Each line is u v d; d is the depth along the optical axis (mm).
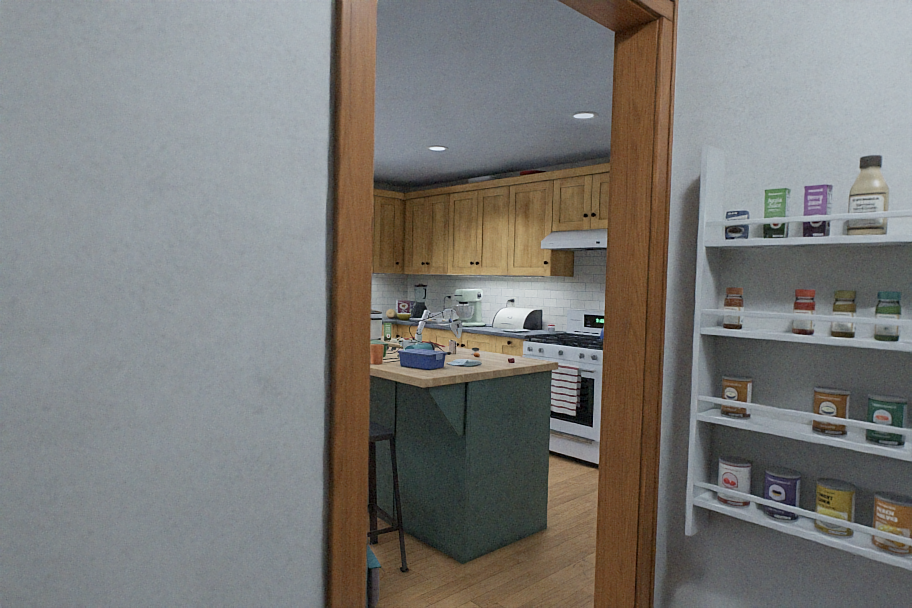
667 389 1668
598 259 4952
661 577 1688
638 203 1607
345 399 943
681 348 1636
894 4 1275
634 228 1617
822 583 1389
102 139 708
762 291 1479
